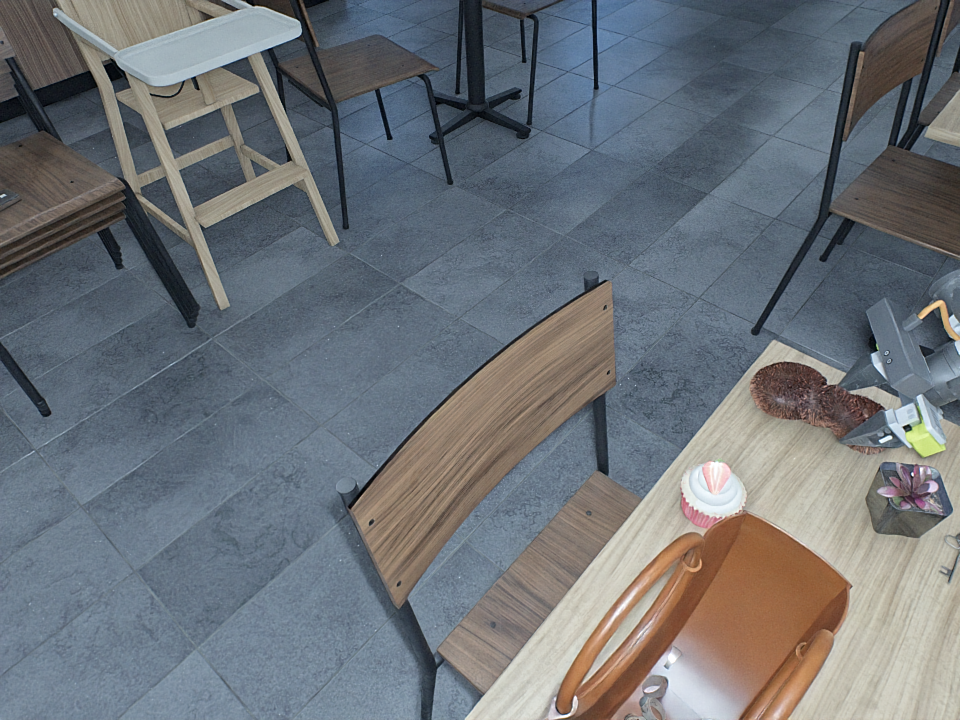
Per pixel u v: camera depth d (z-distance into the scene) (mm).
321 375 1924
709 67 3246
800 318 2016
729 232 2325
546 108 3012
